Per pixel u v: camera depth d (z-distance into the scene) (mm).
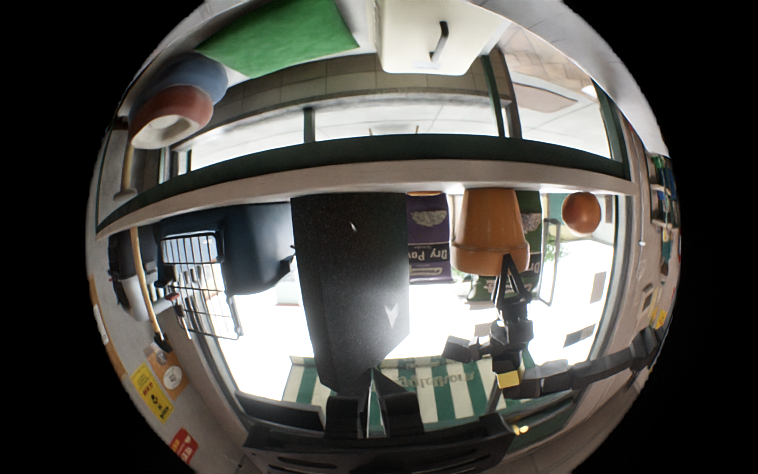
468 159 213
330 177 218
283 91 819
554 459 854
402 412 117
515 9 90
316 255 294
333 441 94
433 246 642
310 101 818
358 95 813
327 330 310
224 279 327
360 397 130
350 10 419
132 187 755
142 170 834
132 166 715
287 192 222
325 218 301
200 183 237
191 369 1077
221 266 323
